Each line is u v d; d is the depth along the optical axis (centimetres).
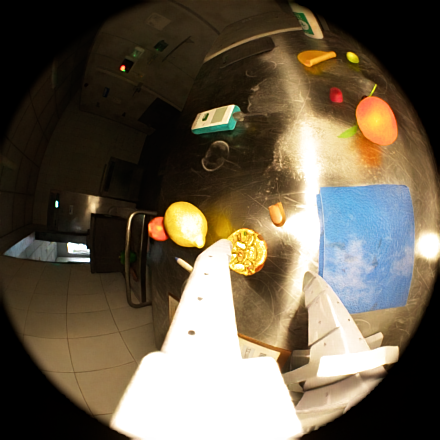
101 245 62.6
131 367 25.7
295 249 15.9
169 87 154.2
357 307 8.2
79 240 165.3
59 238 131.5
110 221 67.7
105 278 85.4
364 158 9.6
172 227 20.8
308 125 14.9
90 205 179.4
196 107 34.1
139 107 189.1
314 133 14.4
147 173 270.6
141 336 45.5
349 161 11.3
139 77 118.5
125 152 276.2
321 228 13.6
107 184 205.4
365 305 7.4
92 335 30.8
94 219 59.5
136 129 280.0
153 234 29.1
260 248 17.7
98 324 39.6
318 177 14.5
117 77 98.1
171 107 200.2
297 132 16.2
